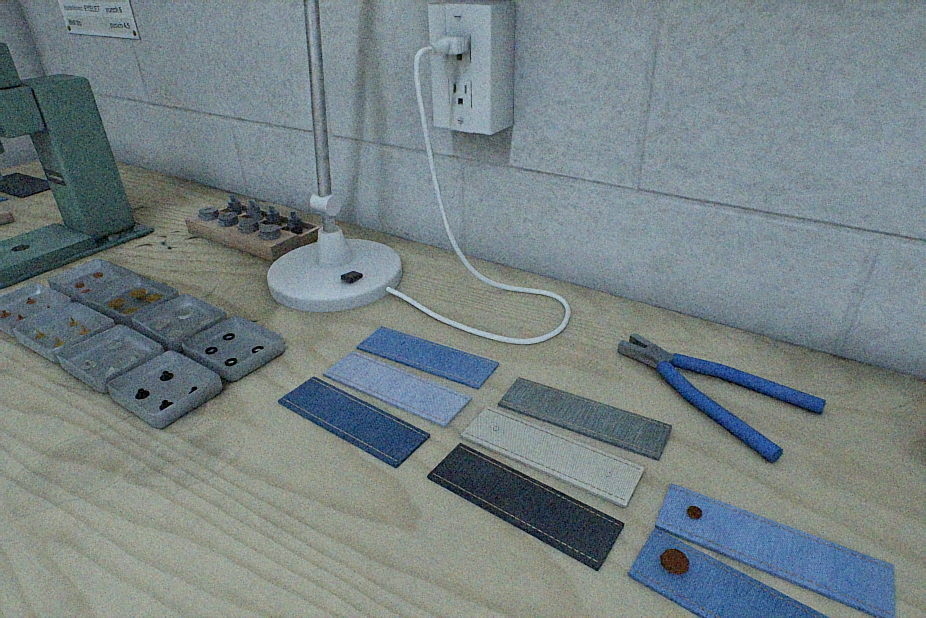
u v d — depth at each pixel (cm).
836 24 43.4
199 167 96.6
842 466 42.0
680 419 46.6
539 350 55.0
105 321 59.1
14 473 43.1
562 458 42.9
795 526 37.8
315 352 55.5
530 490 40.4
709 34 48.1
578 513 38.7
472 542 37.3
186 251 75.1
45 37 105.3
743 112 49.3
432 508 39.6
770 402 48.1
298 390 50.2
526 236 66.9
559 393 49.1
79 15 96.0
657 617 32.9
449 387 50.6
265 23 74.6
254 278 68.5
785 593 33.9
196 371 52.2
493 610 33.4
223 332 57.8
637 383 50.5
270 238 72.6
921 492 39.9
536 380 51.2
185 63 86.8
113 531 38.5
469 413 47.7
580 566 35.7
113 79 99.1
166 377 51.7
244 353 54.9
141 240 78.4
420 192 72.7
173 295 62.7
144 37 89.5
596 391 49.7
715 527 37.5
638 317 59.5
